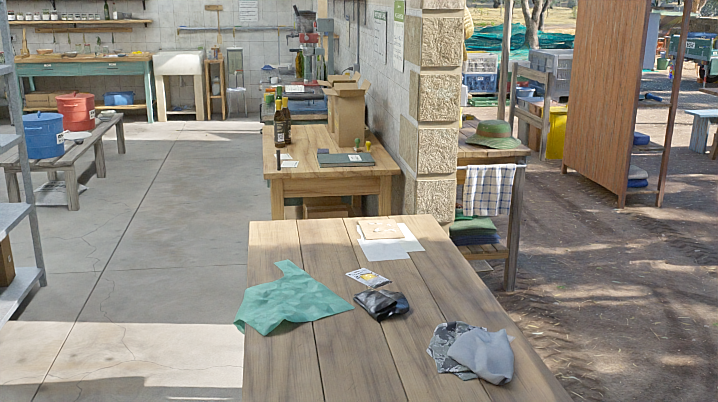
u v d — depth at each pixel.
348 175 3.377
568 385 2.941
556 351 3.222
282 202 3.411
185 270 4.116
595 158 5.721
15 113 3.547
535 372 1.594
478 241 3.824
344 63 5.841
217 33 9.036
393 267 2.196
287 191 3.413
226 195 5.624
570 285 3.951
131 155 6.955
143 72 8.434
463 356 1.614
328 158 3.514
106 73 8.356
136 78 9.058
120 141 6.983
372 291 1.948
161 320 3.490
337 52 6.352
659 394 2.876
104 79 8.999
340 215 3.625
